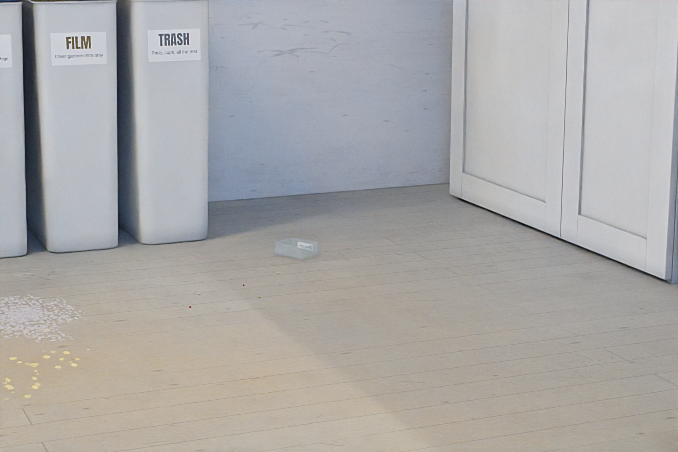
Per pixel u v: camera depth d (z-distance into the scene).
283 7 3.968
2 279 3.157
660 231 3.119
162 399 2.386
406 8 4.114
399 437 2.216
